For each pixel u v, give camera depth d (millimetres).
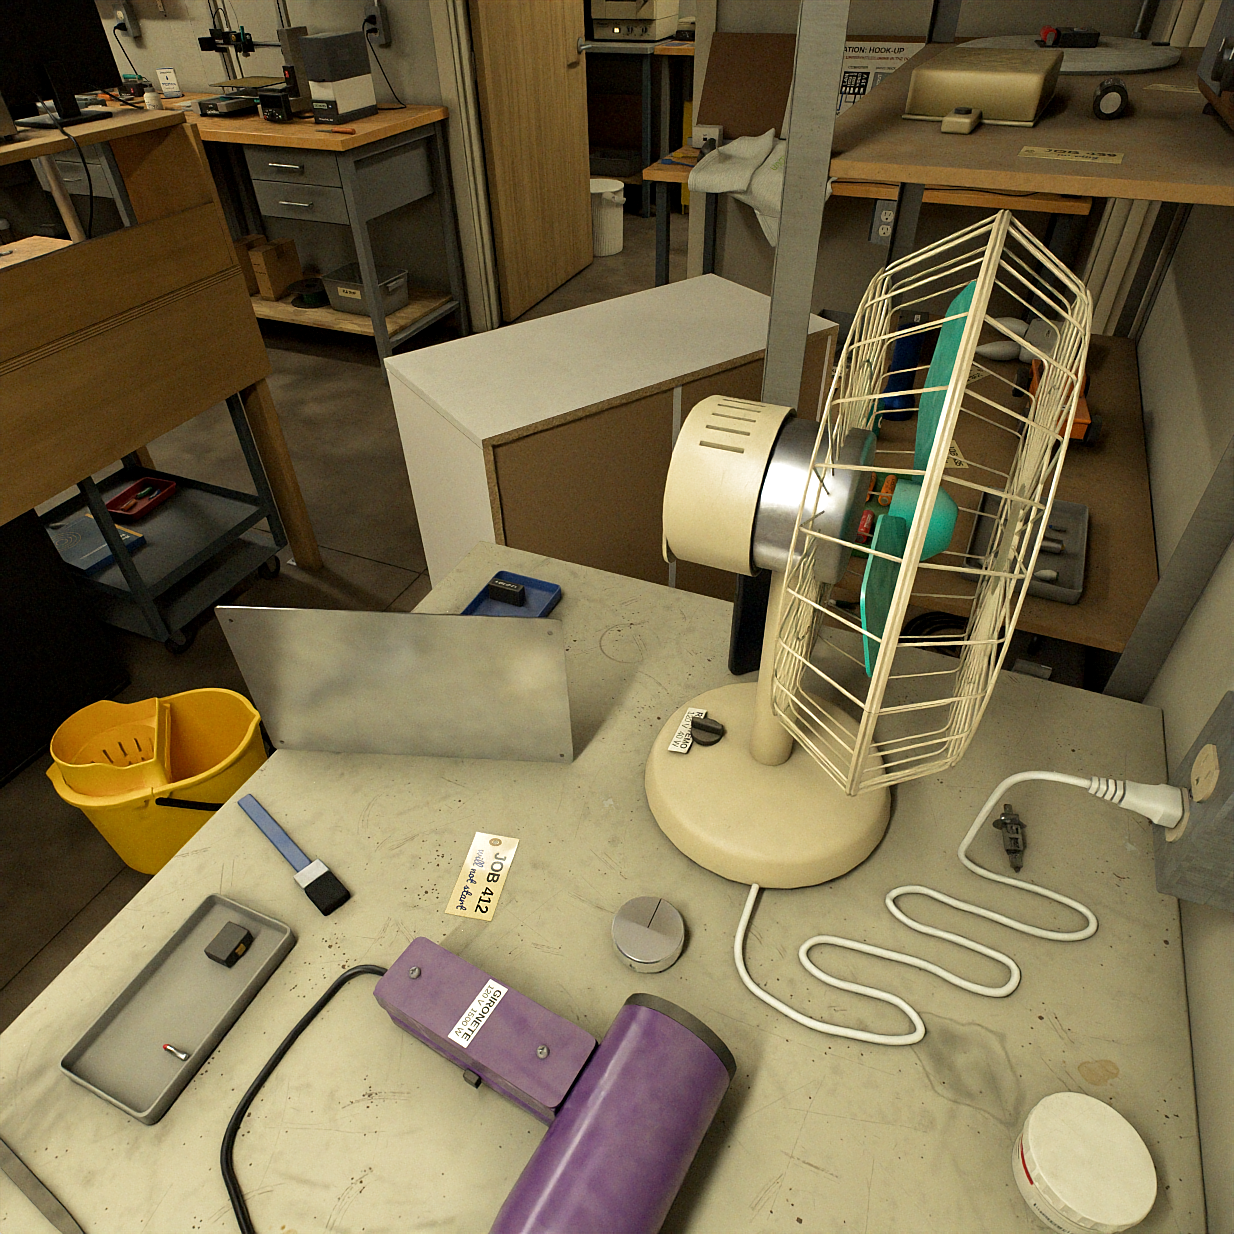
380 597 2326
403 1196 460
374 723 682
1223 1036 480
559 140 3901
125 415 1722
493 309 3785
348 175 2897
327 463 2917
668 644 807
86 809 1509
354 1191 463
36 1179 467
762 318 1551
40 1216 457
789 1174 465
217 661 2136
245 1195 462
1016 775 533
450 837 641
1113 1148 436
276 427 2146
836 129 711
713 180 2440
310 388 3396
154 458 2971
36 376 1538
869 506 947
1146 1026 522
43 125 1581
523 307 3957
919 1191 457
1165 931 570
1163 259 1227
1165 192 556
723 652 796
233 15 3387
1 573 1717
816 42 582
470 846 635
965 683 484
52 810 1783
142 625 2091
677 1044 449
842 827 599
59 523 2224
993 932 572
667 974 554
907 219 1334
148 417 1772
